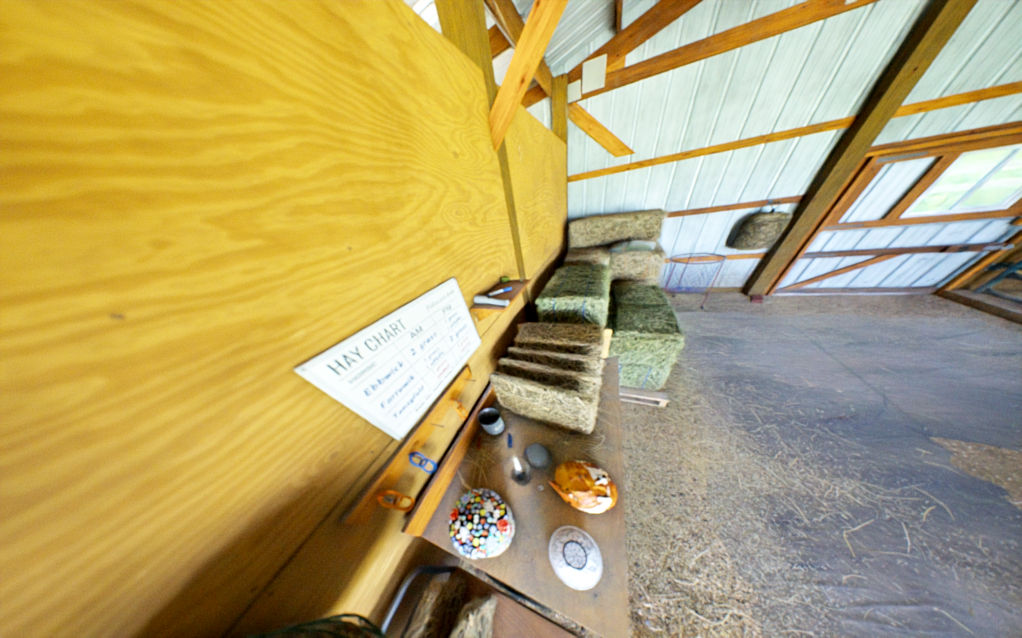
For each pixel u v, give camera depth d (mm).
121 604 281
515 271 1439
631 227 2270
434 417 793
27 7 205
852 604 870
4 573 221
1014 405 1374
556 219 2415
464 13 785
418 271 677
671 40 1885
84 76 230
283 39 359
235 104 321
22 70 206
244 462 371
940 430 1321
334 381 474
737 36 1760
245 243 345
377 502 604
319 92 409
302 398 437
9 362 213
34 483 229
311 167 410
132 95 253
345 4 431
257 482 389
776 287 2790
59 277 229
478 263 999
